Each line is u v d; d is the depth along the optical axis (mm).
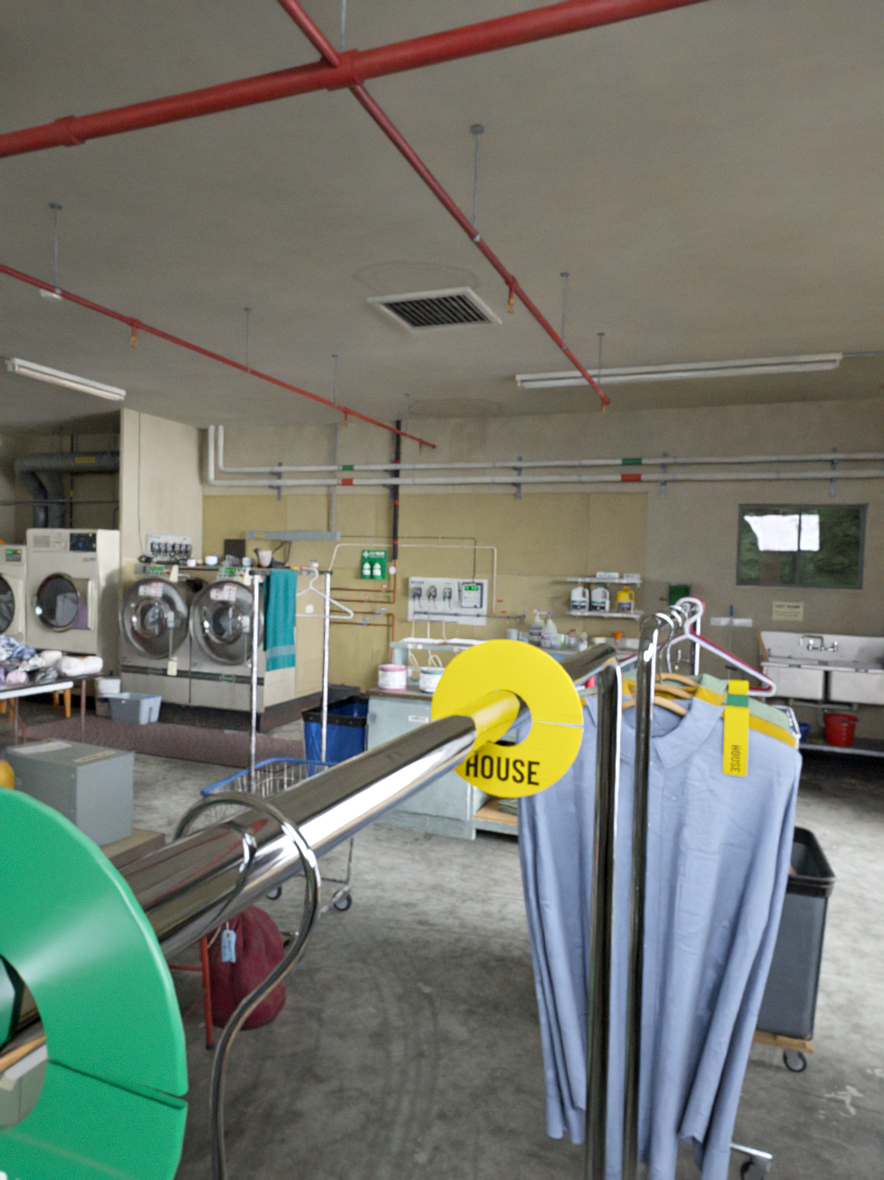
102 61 2604
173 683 7960
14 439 10980
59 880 139
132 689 8155
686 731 1206
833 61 2502
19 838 143
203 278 4549
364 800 268
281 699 7849
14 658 5672
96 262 4362
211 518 9808
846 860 4628
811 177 3219
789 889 2556
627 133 2926
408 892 3980
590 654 684
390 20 2361
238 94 2065
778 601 7439
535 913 1271
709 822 1193
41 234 4011
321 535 9119
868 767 6901
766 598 7477
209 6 2330
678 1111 1225
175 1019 131
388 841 4698
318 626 8472
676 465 7755
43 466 10037
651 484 7846
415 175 3277
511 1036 2795
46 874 140
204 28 2425
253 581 3161
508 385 6978
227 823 215
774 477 7254
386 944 3434
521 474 8336
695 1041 1244
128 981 134
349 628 9122
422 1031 2809
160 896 178
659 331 5300
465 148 3057
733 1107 1175
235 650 7644
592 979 831
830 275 4252
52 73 2679
